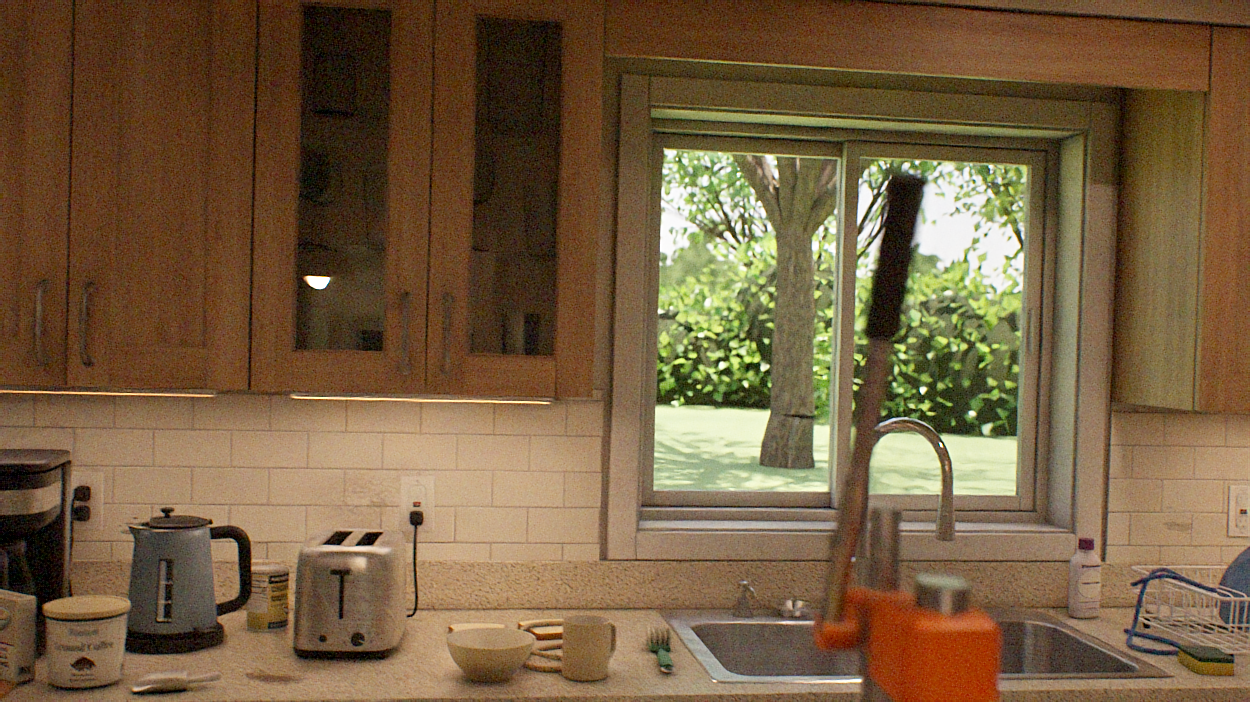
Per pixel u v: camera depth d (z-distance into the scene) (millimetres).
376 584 2198
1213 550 2875
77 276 2195
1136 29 2478
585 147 2321
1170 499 2857
